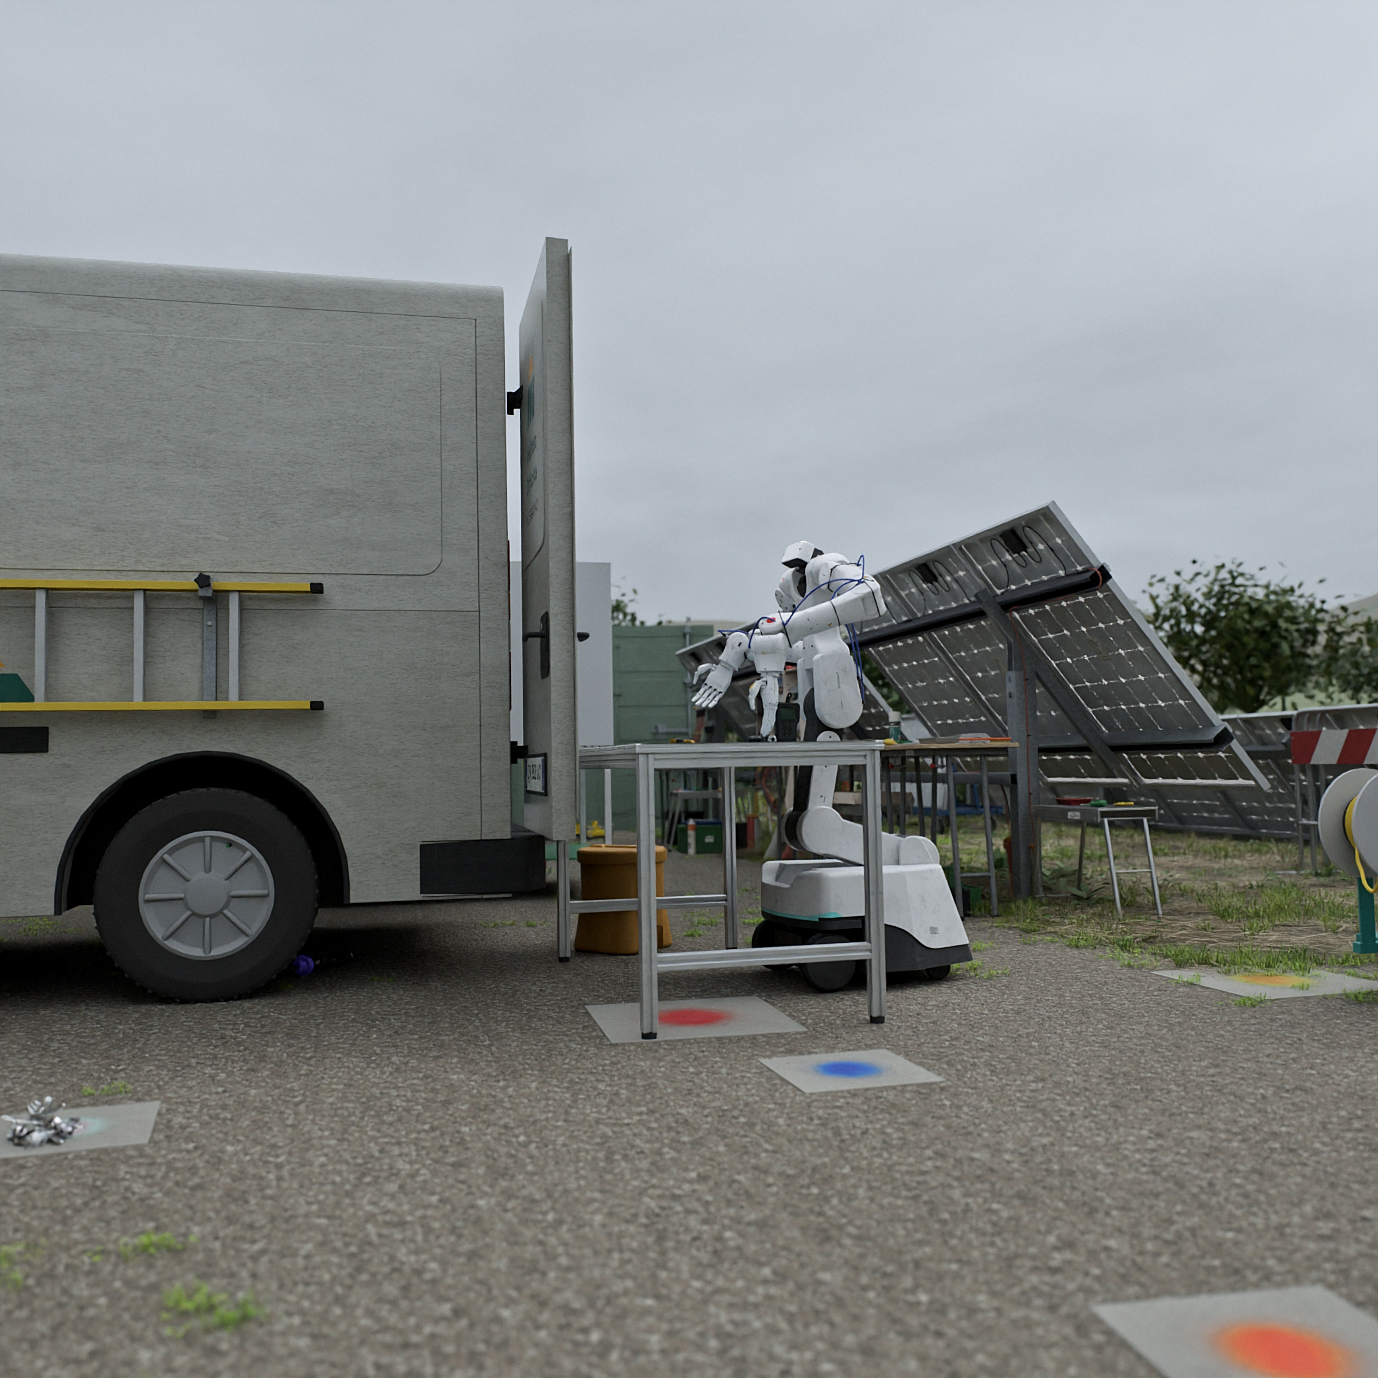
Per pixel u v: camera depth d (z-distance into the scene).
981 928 5.474
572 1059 3.166
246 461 4.151
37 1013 3.909
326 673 4.141
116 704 3.907
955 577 6.888
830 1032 3.427
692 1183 2.213
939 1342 1.592
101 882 3.972
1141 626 5.691
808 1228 1.990
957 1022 3.527
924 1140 2.439
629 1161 2.343
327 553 4.172
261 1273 1.851
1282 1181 2.168
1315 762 7.659
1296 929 5.274
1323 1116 2.551
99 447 4.053
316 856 4.376
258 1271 1.858
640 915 3.389
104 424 4.065
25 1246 1.974
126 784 4.241
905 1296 1.731
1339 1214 2.009
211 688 4.043
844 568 4.044
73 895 4.117
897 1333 1.620
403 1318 1.690
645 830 3.397
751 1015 3.663
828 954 3.512
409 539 4.239
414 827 4.174
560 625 3.726
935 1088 2.823
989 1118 2.580
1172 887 7.042
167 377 4.127
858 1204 2.093
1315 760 7.659
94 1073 3.110
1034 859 6.210
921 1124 2.546
